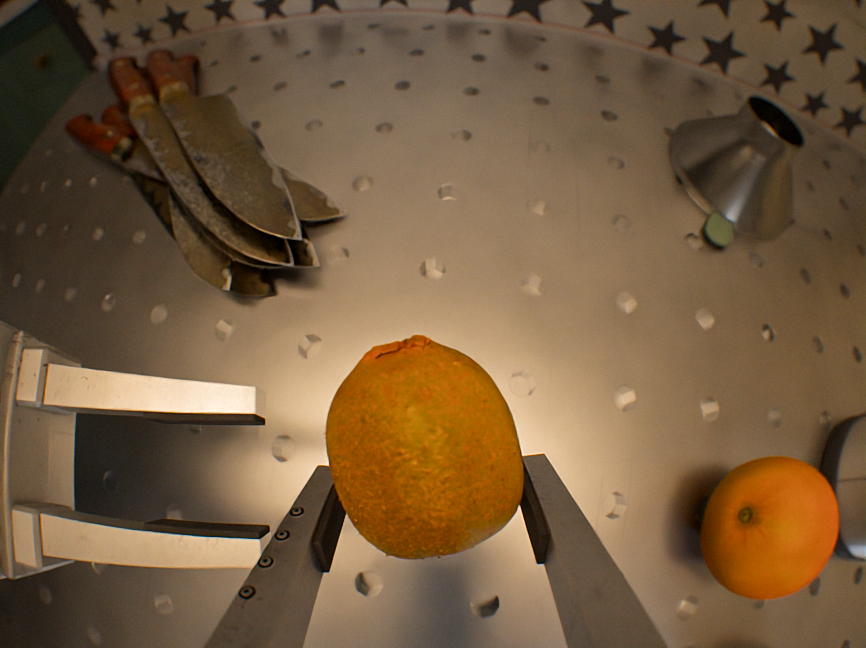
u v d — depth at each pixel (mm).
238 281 194
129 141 212
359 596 142
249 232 172
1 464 61
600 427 166
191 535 74
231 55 294
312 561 74
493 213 209
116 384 80
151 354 185
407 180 219
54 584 132
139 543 69
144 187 223
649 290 190
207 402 85
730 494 115
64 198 241
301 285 196
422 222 208
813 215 211
